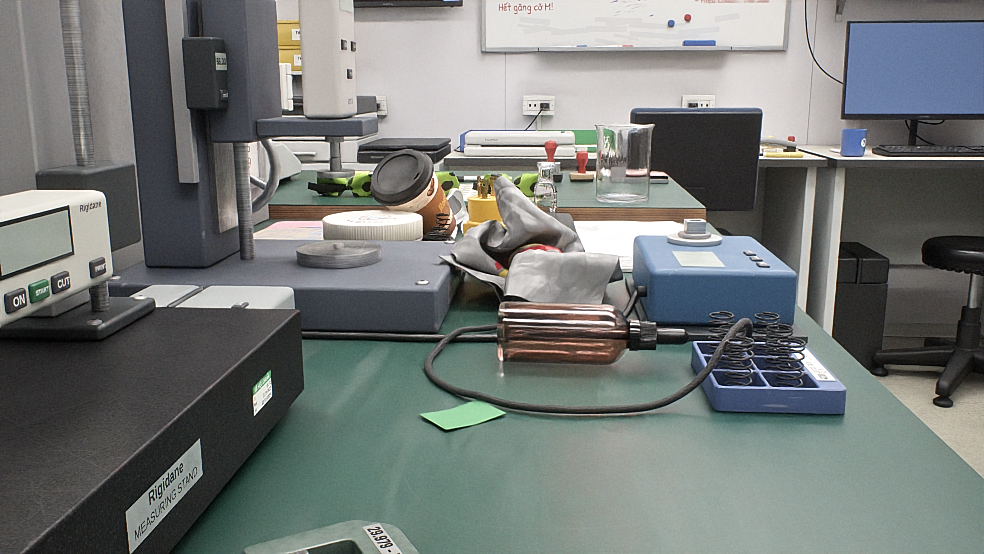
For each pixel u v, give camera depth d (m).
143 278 0.753
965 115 2.979
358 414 0.549
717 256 0.764
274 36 0.821
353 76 0.809
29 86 0.471
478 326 0.719
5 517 0.287
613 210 1.319
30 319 0.495
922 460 0.480
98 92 0.837
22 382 0.417
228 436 0.432
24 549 0.268
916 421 0.535
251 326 0.512
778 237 3.086
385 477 0.461
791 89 3.250
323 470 0.470
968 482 0.453
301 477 0.462
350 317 0.725
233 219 0.835
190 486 0.386
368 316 0.724
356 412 0.553
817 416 0.543
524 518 0.417
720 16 3.203
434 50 3.321
